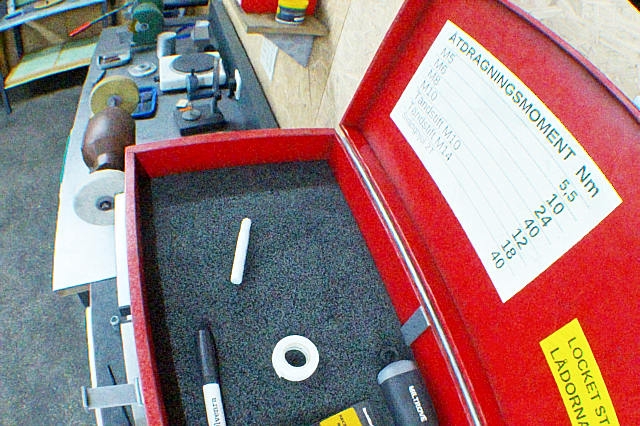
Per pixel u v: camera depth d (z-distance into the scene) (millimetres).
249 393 414
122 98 896
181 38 1390
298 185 559
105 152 751
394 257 476
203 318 440
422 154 451
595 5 186
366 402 433
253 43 1144
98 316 713
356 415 422
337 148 554
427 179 453
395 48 433
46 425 1428
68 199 922
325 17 644
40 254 1760
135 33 1236
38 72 2050
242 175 547
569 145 272
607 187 249
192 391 402
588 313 290
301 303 474
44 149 2080
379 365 459
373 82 484
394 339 478
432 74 400
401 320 490
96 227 902
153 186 508
